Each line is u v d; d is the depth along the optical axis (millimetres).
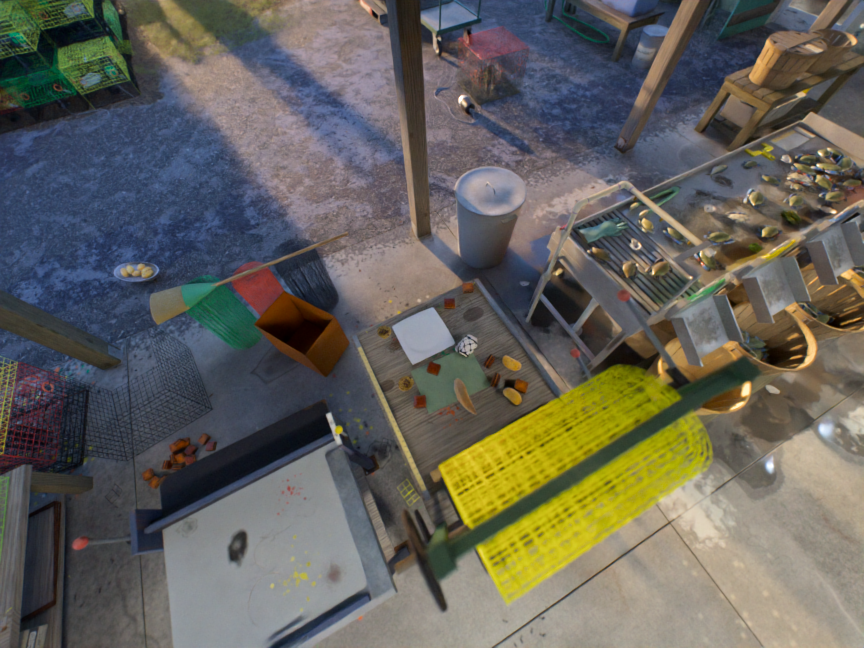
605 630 1829
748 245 1982
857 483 2108
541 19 5416
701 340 1812
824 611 1825
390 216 3426
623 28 4384
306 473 1488
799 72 3091
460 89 4520
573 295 2867
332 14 5878
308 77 4859
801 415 2315
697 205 2152
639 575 1936
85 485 2256
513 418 1620
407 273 3064
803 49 2993
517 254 3113
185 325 2902
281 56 5209
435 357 1792
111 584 2030
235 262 3222
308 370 2647
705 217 2102
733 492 2115
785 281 1937
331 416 1471
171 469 2335
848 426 2270
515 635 1836
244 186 3756
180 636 1237
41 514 2126
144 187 3827
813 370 2462
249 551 1356
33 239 3501
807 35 3100
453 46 5112
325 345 2403
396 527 2106
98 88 4984
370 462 2195
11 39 3961
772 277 1917
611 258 1973
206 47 5478
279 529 1388
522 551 751
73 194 3825
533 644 1815
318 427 1583
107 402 2594
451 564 607
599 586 1921
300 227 3408
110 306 3037
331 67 4970
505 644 1820
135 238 3440
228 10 6172
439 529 1105
